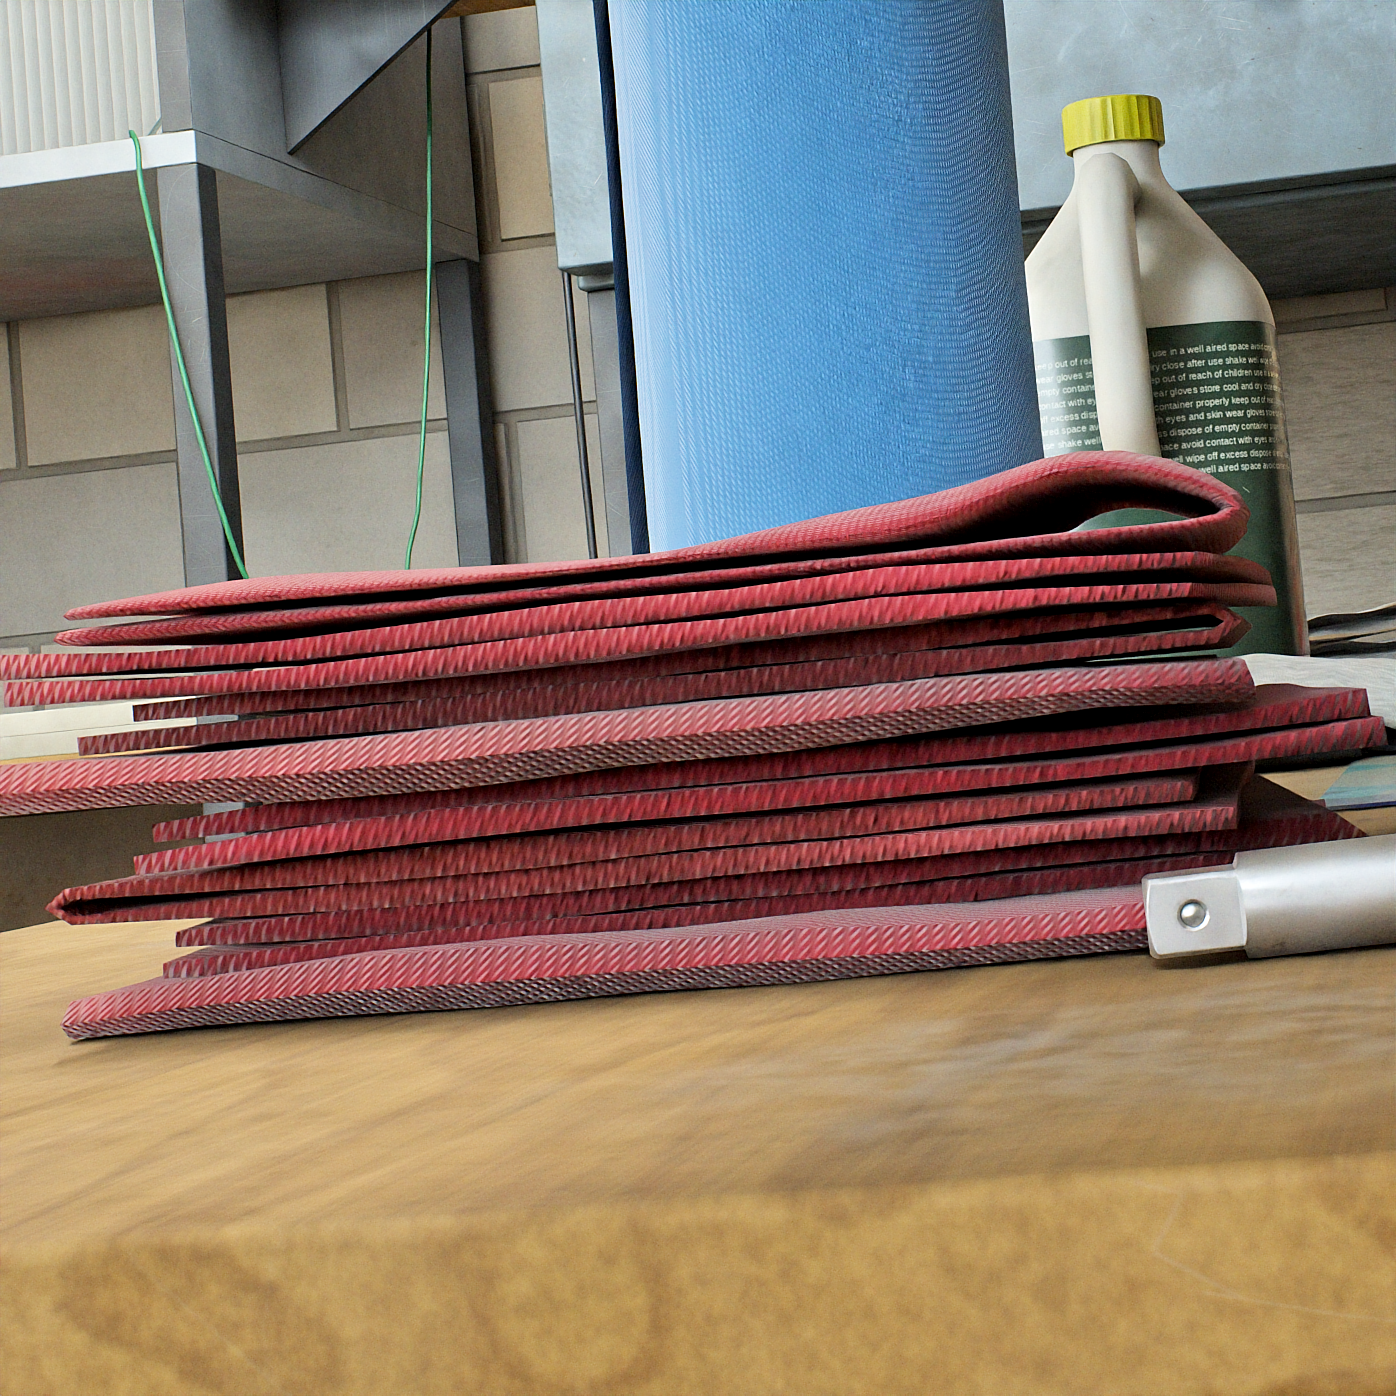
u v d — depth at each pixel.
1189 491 0.378
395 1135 0.257
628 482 0.713
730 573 0.365
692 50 0.676
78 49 3.078
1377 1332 0.200
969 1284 0.205
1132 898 0.355
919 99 0.677
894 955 0.350
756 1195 0.210
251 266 3.013
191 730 0.383
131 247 2.829
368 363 3.182
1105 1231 0.204
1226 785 0.399
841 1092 0.257
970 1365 0.205
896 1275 0.206
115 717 2.538
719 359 0.672
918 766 0.375
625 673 0.377
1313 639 2.330
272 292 3.207
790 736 0.354
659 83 0.684
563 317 3.144
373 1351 0.213
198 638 0.394
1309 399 2.992
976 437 0.675
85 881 3.205
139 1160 0.257
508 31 3.176
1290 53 2.260
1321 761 0.782
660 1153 0.232
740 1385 0.208
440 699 0.378
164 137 2.451
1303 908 0.325
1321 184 2.299
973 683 0.355
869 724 0.354
